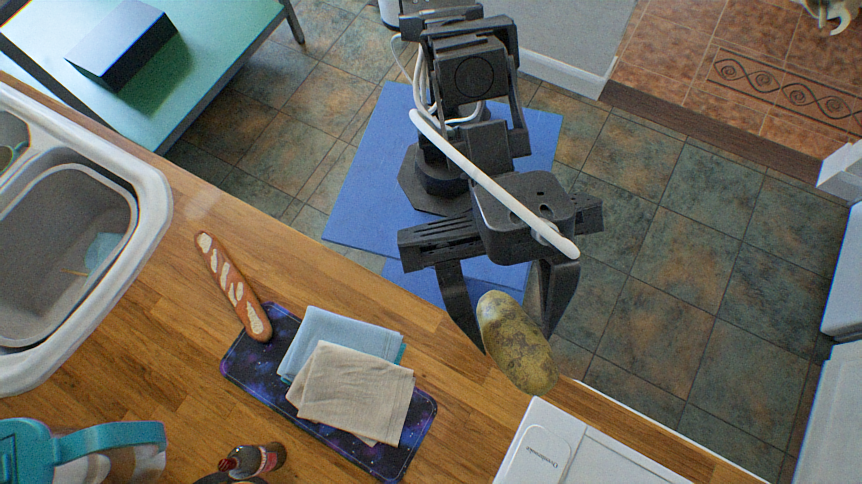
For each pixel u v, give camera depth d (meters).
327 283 0.750
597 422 0.648
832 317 1.468
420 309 0.725
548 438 0.628
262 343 0.717
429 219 0.930
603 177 1.809
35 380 0.710
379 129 1.020
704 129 1.861
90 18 2.000
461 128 0.297
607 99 1.944
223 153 1.961
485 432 0.652
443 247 0.332
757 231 1.687
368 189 0.964
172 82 1.826
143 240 0.785
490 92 0.299
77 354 0.730
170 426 0.680
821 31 2.022
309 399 0.666
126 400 0.698
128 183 0.880
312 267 0.763
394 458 0.644
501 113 1.017
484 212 0.231
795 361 1.509
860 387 1.212
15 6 1.135
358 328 0.694
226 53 1.867
